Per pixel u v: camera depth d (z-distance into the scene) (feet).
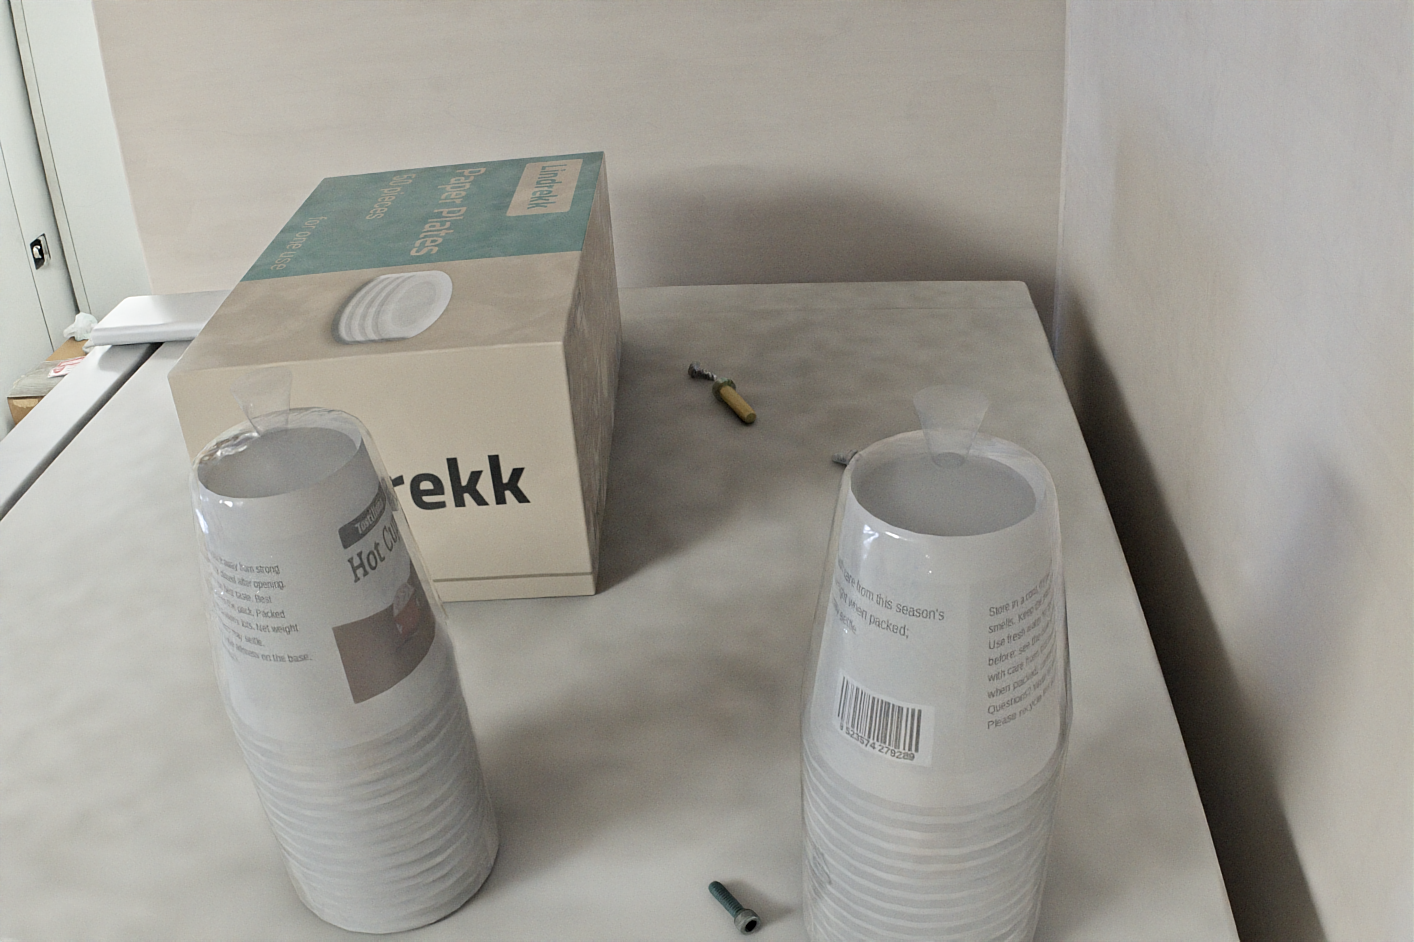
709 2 2.712
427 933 1.287
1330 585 1.319
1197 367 1.854
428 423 1.656
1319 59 1.270
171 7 2.766
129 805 1.459
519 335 1.626
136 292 11.066
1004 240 2.953
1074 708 1.534
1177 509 1.987
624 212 2.987
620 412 2.272
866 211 2.943
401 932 1.288
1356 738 1.227
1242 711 1.631
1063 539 1.851
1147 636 1.645
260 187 3.004
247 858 1.383
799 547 1.877
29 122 10.305
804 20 2.719
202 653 1.725
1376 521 1.190
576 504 1.723
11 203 10.123
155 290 3.169
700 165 2.914
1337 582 1.298
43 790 1.480
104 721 1.599
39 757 1.535
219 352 1.655
